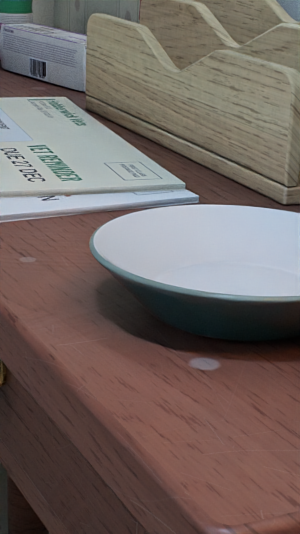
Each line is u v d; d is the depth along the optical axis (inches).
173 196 21.37
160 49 25.99
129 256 16.17
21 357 15.10
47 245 18.54
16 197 20.81
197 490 11.17
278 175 21.54
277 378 13.84
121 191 21.46
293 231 17.26
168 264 16.69
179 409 12.90
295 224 17.33
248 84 22.19
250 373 13.95
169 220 17.27
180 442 12.13
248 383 13.67
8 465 21.64
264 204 21.59
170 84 25.26
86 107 29.85
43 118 27.31
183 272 16.55
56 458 18.80
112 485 12.59
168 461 11.71
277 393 13.43
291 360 14.40
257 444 12.16
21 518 50.66
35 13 48.89
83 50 31.89
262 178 22.11
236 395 13.32
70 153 23.87
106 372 13.79
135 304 16.09
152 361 14.17
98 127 26.58
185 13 27.48
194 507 10.90
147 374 13.79
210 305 13.94
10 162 22.86
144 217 17.07
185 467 11.61
